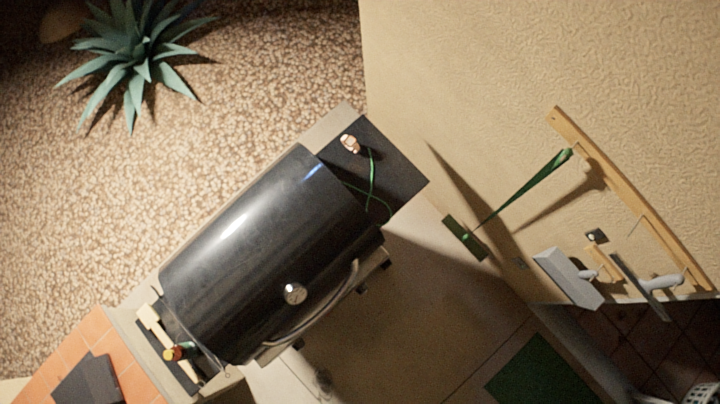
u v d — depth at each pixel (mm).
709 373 2080
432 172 1932
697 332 2146
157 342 1380
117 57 2340
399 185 1498
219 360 1358
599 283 1294
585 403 2080
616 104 709
